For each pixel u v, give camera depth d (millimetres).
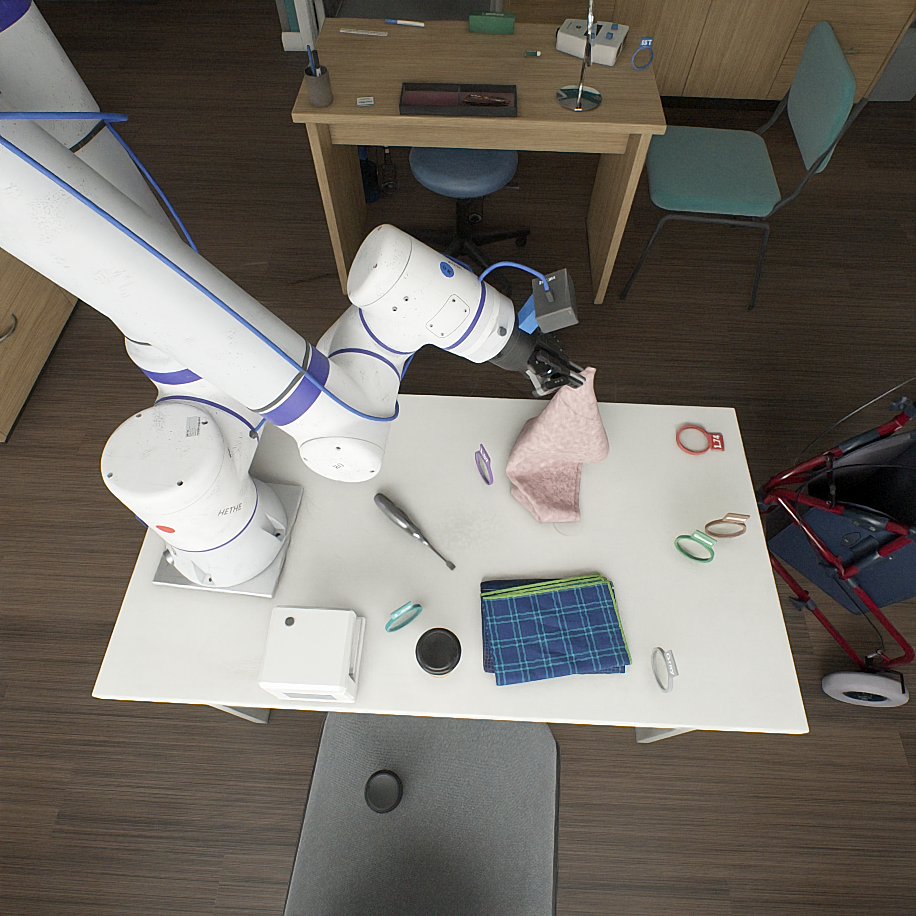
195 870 1389
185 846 1414
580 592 957
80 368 2162
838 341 2255
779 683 905
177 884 1375
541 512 1021
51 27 3492
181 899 1361
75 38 3424
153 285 504
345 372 683
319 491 1070
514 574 992
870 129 2996
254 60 3299
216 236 2537
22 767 1496
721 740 1542
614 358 2203
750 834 1434
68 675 1612
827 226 2602
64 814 1445
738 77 2859
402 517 1015
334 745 1125
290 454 1109
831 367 2189
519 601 949
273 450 1113
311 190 2703
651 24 2682
